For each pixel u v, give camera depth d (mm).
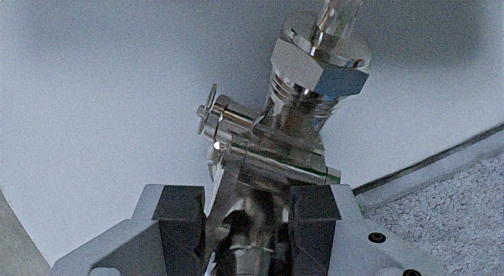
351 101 152
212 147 144
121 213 182
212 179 158
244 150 103
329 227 83
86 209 183
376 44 143
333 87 99
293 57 98
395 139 156
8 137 173
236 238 94
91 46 153
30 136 171
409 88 148
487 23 135
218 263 91
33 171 179
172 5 144
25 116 168
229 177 102
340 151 160
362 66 99
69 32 151
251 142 106
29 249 1198
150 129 164
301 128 112
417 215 164
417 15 137
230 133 121
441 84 146
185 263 87
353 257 78
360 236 75
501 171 153
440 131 153
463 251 170
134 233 76
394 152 158
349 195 90
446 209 162
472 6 133
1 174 182
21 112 167
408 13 138
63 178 178
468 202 160
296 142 114
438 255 171
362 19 140
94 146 170
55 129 168
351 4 93
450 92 147
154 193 91
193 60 152
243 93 155
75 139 169
